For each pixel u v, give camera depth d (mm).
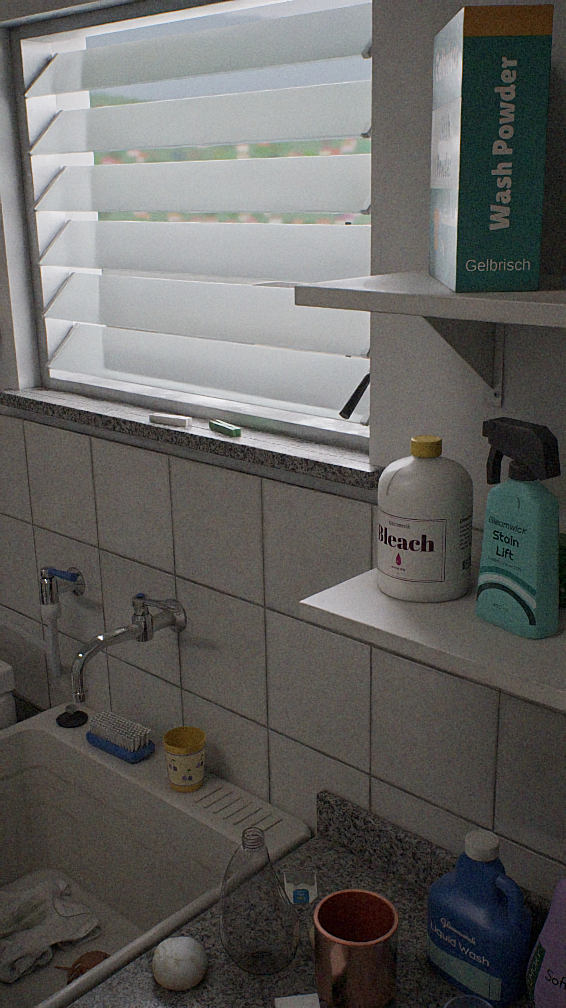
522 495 1000
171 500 1611
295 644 1491
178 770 1619
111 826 1762
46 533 1885
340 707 1456
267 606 1513
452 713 1316
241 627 1565
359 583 1173
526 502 996
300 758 1542
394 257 1222
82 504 1783
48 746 1849
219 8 1416
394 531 1106
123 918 1800
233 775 1666
